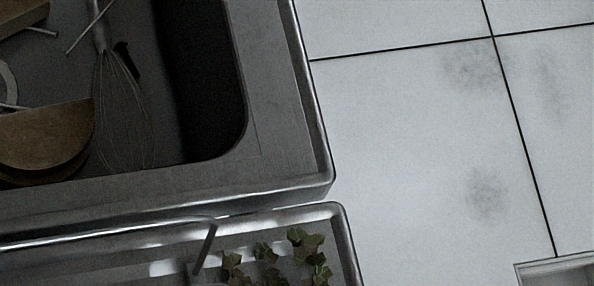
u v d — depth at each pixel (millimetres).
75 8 1802
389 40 2546
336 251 1456
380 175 2454
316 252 1425
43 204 1422
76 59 1779
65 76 1769
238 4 1533
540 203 2486
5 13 1746
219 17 1545
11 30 1758
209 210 1465
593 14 2634
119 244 1415
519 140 2521
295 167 1480
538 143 2525
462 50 2563
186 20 1679
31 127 1672
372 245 2408
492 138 2513
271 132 1489
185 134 1743
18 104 1746
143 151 1752
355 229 2413
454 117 2515
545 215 2479
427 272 2408
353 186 2439
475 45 2571
